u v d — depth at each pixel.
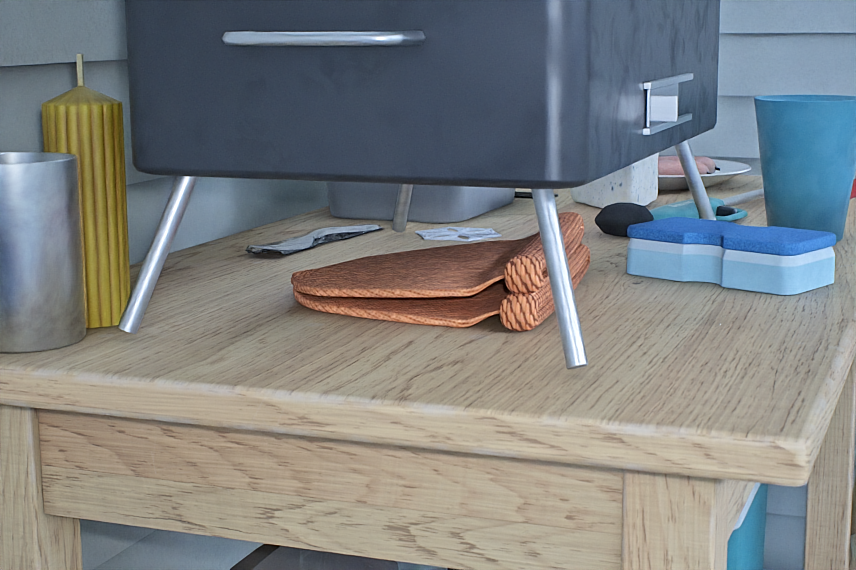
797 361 0.808
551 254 0.783
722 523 0.759
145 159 0.848
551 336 0.876
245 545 1.437
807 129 1.184
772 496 2.493
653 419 0.695
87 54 1.130
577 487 0.764
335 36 0.750
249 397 0.759
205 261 1.152
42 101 1.091
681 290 1.017
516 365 0.804
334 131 0.802
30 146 1.075
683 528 0.739
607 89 0.802
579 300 0.985
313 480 0.820
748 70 2.383
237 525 0.844
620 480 0.755
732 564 1.999
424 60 0.776
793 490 2.480
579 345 0.773
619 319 0.923
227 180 1.372
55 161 0.836
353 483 0.812
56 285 0.846
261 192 1.434
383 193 1.362
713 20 1.103
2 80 1.048
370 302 0.955
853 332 0.892
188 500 0.853
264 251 1.197
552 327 0.901
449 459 0.788
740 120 2.404
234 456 0.836
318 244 1.227
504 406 0.720
